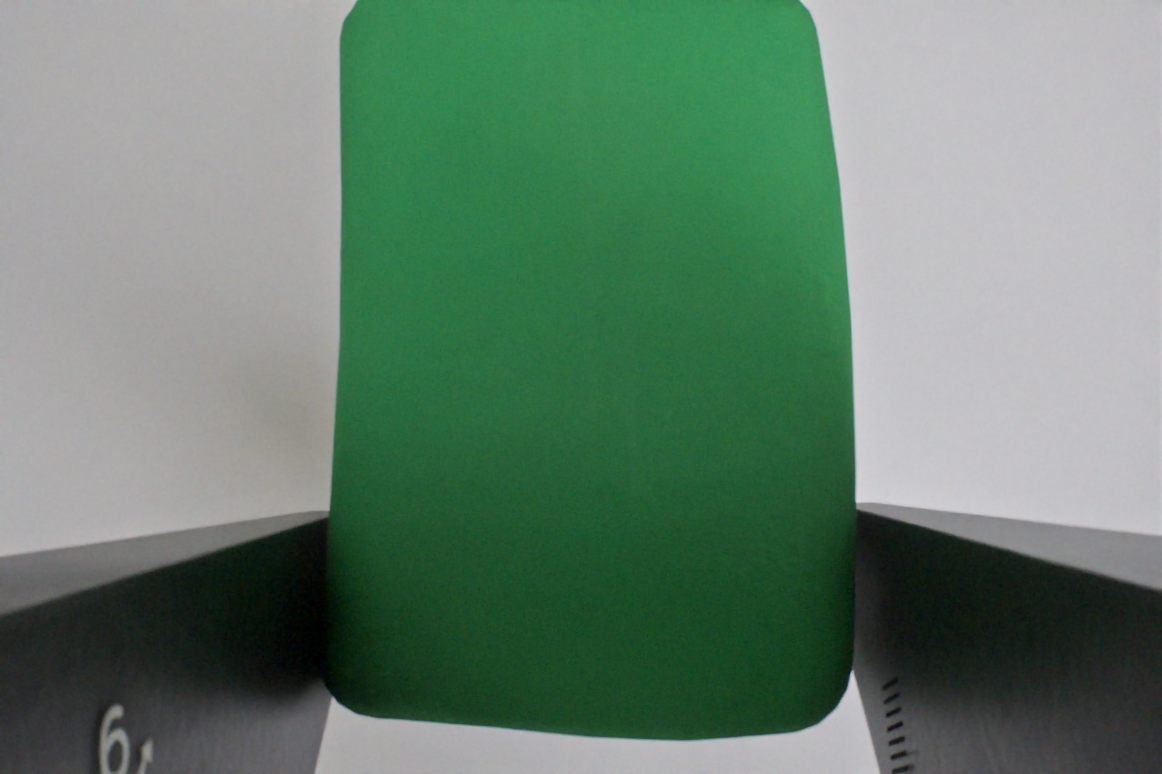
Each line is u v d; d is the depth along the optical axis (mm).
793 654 98
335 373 163
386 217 108
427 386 105
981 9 155
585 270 106
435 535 102
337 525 104
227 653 78
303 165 158
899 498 167
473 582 101
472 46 110
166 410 164
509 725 102
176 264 160
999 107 157
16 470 165
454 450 104
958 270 161
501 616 101
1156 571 55
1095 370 164
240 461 165
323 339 162
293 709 95
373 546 102
